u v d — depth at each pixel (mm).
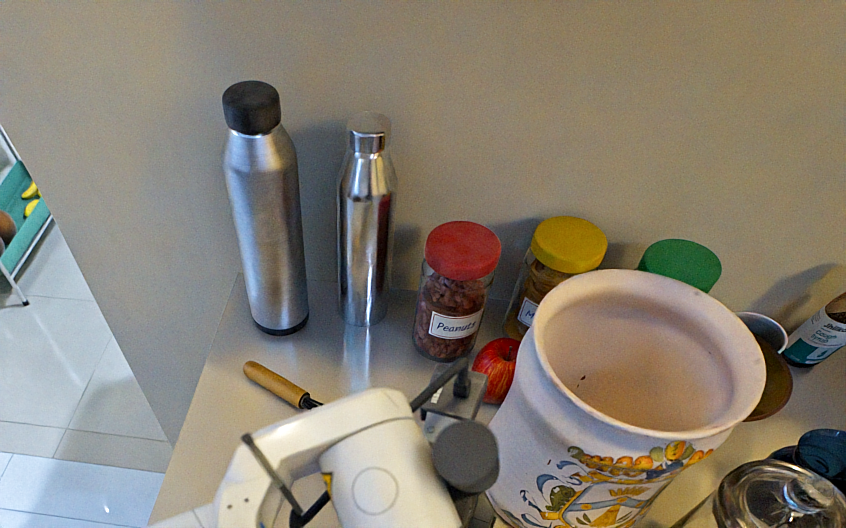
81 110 629
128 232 767
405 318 757
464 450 274
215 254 781
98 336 1943
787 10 509
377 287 693
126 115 623
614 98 541
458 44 521
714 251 659
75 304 2020
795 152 577
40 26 581
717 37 514
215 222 733
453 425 275
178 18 544
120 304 899
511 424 518
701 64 524
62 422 1769
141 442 1731
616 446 426
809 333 680
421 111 572
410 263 745
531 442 491
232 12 531
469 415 402
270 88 514
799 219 625
